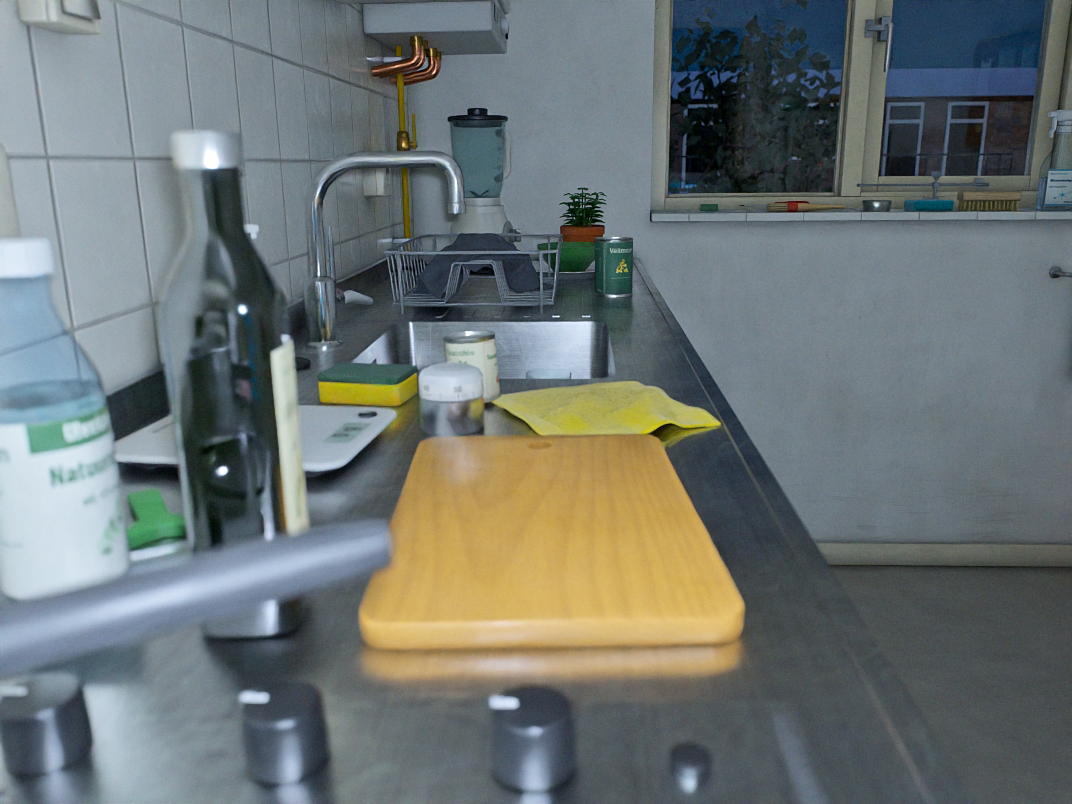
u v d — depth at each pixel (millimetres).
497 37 1923
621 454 718
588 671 439
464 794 345
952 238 2306
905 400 2430
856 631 467
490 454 722
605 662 447
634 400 891
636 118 2266
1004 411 2424
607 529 571
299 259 1403
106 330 829
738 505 650
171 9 957
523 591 489
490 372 925
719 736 378
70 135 768
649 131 2273
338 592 524
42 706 357
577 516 592
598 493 633
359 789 348
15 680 435
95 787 350
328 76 1559
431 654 456
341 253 1651
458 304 1480
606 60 2231
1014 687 1949
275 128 1289
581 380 1033
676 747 362
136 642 470
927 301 2354
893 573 2502
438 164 1168
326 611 501
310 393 988
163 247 943
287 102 1341
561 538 558
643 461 700
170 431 788
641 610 466
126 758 367
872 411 2443
